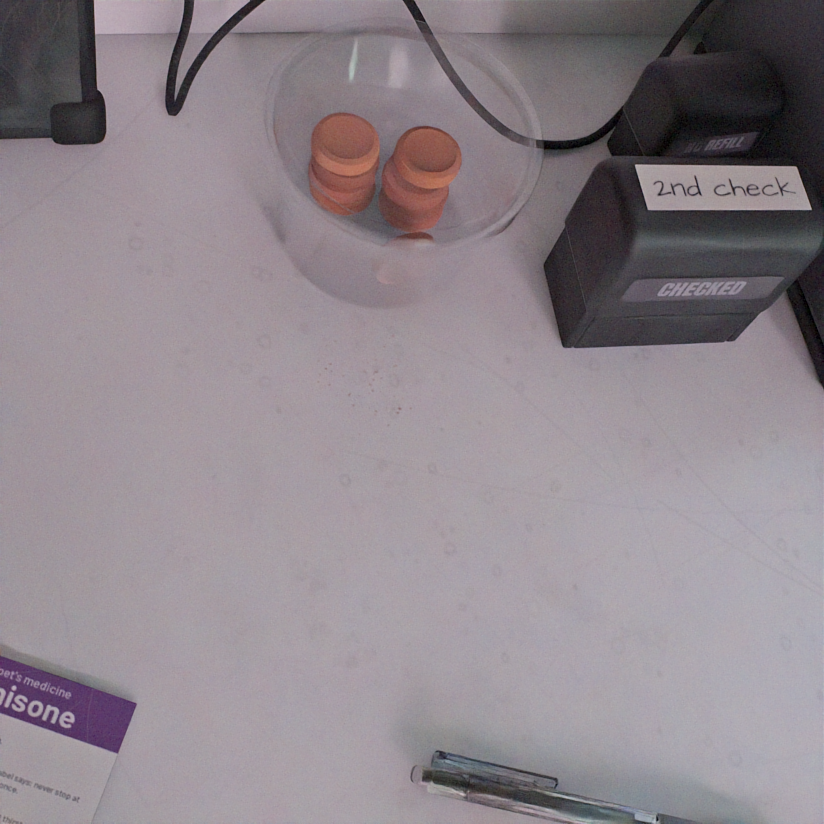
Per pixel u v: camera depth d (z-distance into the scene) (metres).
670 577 0.453
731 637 0.448
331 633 0.416
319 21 0.523
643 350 0.495
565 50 0.559
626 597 0.445
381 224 0.494
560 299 0.485
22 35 0.437
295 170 0.496
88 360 0.440
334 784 0.394
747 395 0.496
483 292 0.490
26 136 0.465
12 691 0.382
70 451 0.424
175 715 0.392
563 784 0.410
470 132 0.525
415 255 0.463
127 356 0.444
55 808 0.370
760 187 0.436
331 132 0.464
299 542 0.427
